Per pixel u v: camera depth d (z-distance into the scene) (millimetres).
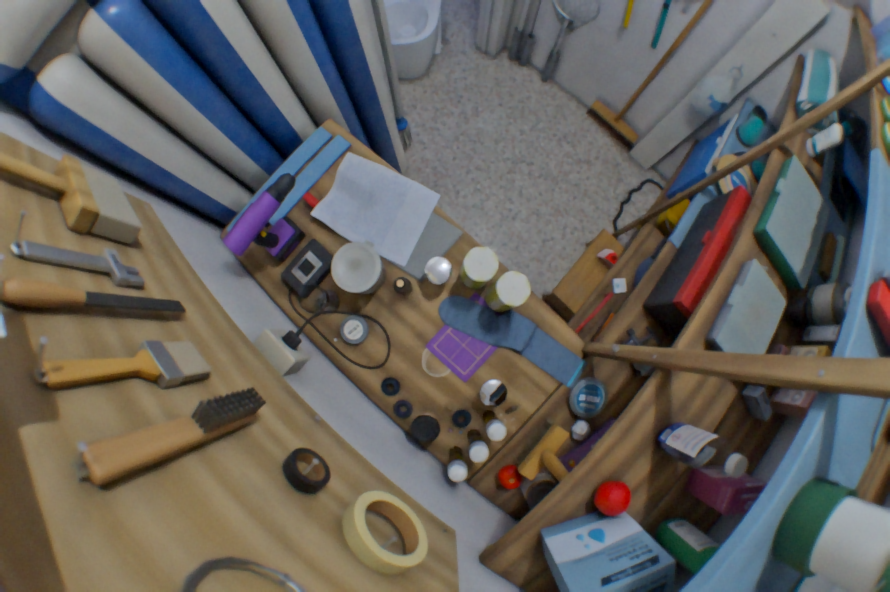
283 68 767
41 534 78
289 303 910
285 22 610
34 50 216
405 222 922
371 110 1164
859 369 156
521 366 884
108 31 311
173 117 578
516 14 1596
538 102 1875
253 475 307
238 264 902
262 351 599
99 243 347
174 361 318
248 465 314
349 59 884
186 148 687
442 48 1925
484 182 1825
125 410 224
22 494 83
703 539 392
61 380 165
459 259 915
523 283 751
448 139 1854
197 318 468
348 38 802
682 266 806
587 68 1599
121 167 548
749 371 308
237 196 945
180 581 141
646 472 507
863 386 144
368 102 1114
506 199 1814
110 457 156
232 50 563
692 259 775
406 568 318
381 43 1050
